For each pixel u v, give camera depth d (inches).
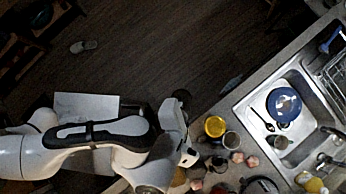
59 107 46.80
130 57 78.02
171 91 76.48
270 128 44.53
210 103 75.42
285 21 75.05
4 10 51.34
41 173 18.31
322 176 37.73
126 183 40.10
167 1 78.20
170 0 78.15
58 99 46.91
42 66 80.29
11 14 63.73
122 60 78.16
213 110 39.74
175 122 25.53
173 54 77.06
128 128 19.64
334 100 37.40
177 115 26.85
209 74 75.92
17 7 65.04
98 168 45.56
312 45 38.98
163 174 21.12
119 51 78.40
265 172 38.56
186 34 77.12
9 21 63.72
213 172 39.14
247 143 39.05
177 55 76.96
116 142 19.16
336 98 38.42
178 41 77.18
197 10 77.31
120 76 77.92
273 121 44.66
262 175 38.07
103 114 46.04
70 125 19.16
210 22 76.79
